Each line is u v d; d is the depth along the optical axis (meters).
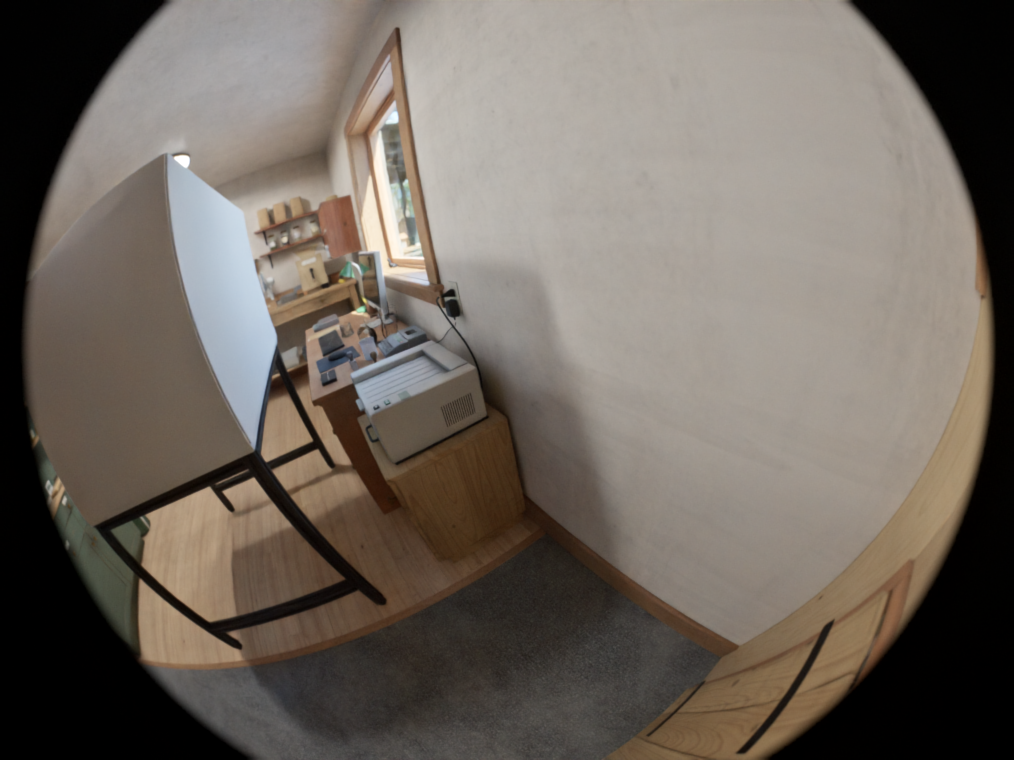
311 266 2.676
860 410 0.221
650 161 0.385
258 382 0.819
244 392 0.649
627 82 0.340
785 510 0.348
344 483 1.627
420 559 1.154
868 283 0.184
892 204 0.116
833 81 0.103
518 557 1.129
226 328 0.644
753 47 0.164
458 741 0.380
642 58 0.297
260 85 0.944
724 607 0.496
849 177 0.158
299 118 1.655
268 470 0.632
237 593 0.805
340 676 0.576
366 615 0.874
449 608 0.927
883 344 0.179
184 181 0.392
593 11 0.293
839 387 0.250
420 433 0.930
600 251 0.539
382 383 1.042
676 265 0.427
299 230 2.828
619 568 0.871
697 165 0.330
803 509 0.315
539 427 0.962
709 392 0.449
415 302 1.529
